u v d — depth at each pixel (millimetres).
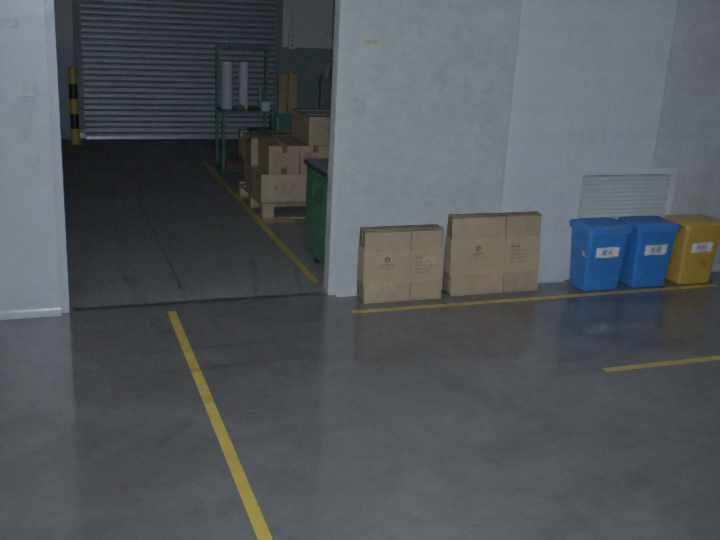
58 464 3488
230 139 11422
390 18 5233
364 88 5309
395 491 3426
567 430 4000
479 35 5460
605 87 5882
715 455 3845
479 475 3576
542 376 4574
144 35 10713
